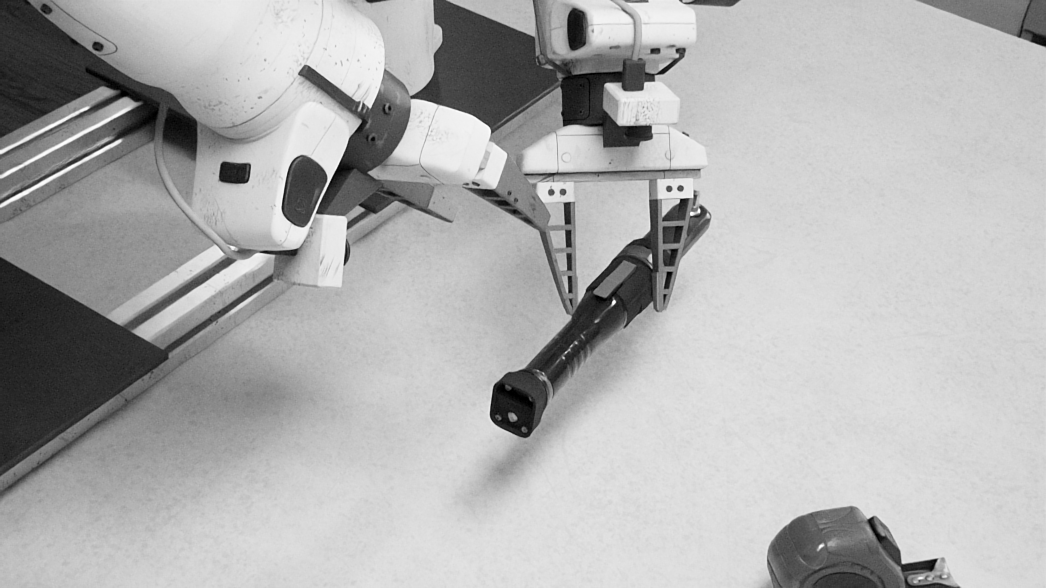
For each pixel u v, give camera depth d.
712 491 0.998
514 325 1.110
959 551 0.977
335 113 0.730
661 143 0.954
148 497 0.946
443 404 1.038
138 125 1.236
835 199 1.280
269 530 0.935
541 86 1.286
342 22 0.728
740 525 0.976
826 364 1.110
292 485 0.966
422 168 0.779
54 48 3.022
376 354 1.071
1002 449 1.057
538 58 0.938
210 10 0.667
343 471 0.979
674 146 0.956
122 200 1.183
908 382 1.103
